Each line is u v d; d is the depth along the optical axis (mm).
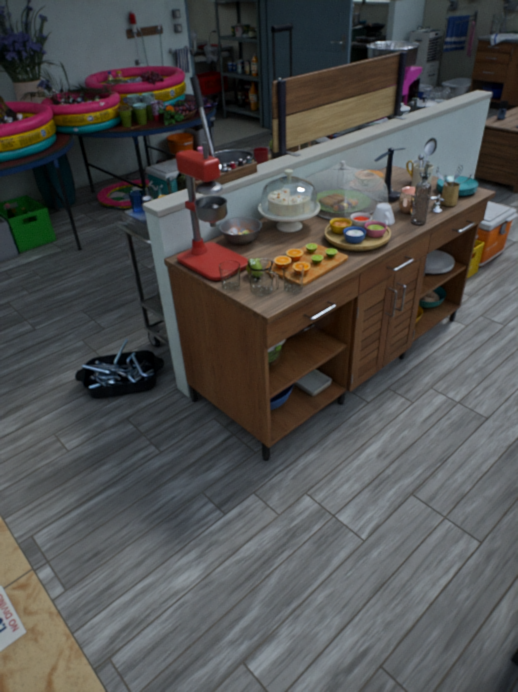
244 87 6832
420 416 2418
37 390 2679
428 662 1589
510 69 6377
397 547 1896
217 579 1828
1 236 3792
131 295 3398
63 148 3588
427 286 2629
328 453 2264
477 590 1759
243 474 2191
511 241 3782
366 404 2499
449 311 2888
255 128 6508
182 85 4416
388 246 2107
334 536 1943
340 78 2541
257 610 1736
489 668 1569
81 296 3413
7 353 2945
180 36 5105
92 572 1870
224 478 2179
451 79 7454
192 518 2030
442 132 3122
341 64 5362
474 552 1871
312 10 5289
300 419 2270
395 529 1955
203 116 1778
